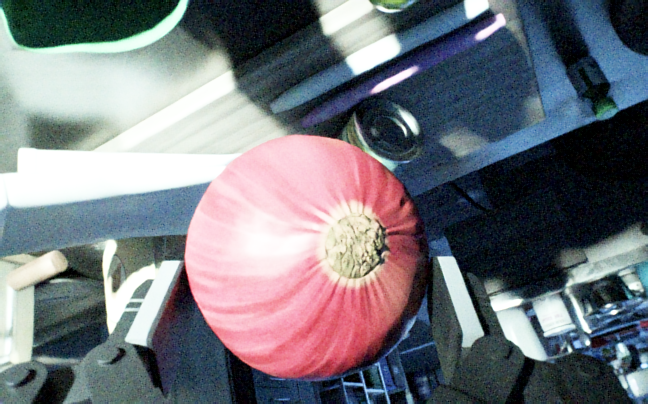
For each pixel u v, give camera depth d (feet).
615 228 5.595
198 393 4.479
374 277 0.456
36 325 2.877
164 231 1.809
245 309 0.452
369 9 1.352
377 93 1.581
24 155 1.459
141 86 1.492
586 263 5.601
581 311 5.828
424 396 29.129
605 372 0.382
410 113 1.705
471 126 1.986
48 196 1.383
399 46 1.422
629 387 17.791
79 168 1.519
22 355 2.016
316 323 0.448
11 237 1.462
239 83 1.481
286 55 1.431
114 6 0.983
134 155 1.607
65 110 1.504
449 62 1.617
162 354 0.453
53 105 1.476
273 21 1.396
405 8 1.216
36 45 0.905
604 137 5.953
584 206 5.799
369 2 1.228
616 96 2.178
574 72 1.859
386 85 1.552
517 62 1.699
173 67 1.457
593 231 5.676
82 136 1.619
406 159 1.586
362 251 0.444
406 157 1.610
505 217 5.914
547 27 1.685
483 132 2.048
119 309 1.975
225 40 1.415
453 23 1.388
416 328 19.079
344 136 1.650
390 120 1.668
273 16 1.382
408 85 1.670
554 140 5.981
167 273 0.508
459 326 0.433
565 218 5.641
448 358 0.459
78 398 0.391
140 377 0.386
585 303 5.518
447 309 0.460
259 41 1.447
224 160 1.738
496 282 5.722
